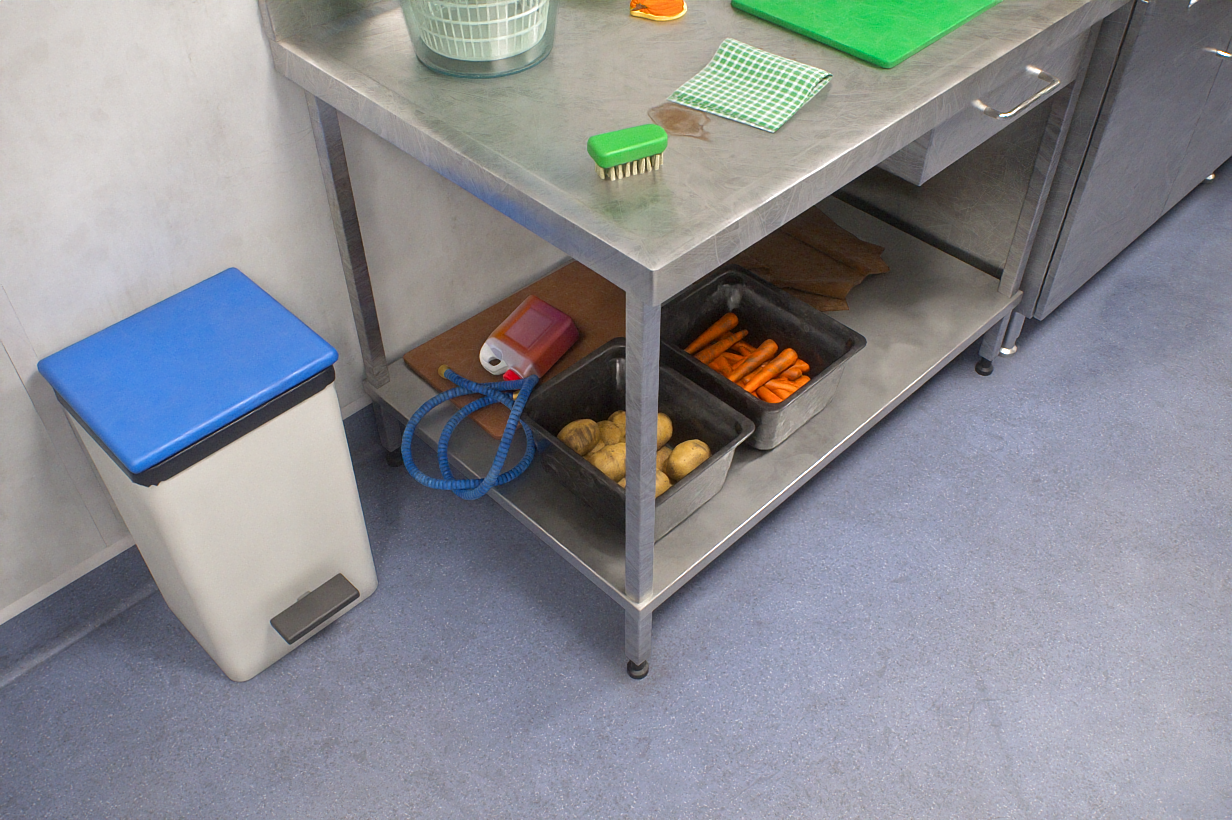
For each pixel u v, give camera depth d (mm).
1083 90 2016
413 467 1960
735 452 1989
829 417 2050
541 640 1969
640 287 1287
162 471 1530
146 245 1695
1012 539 2128
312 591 1872
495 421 2028
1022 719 1857
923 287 2320
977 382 2437
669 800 1758
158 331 1674
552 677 1916
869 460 2274
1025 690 1896
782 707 1874
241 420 1585
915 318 2250
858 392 2097
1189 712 1866
